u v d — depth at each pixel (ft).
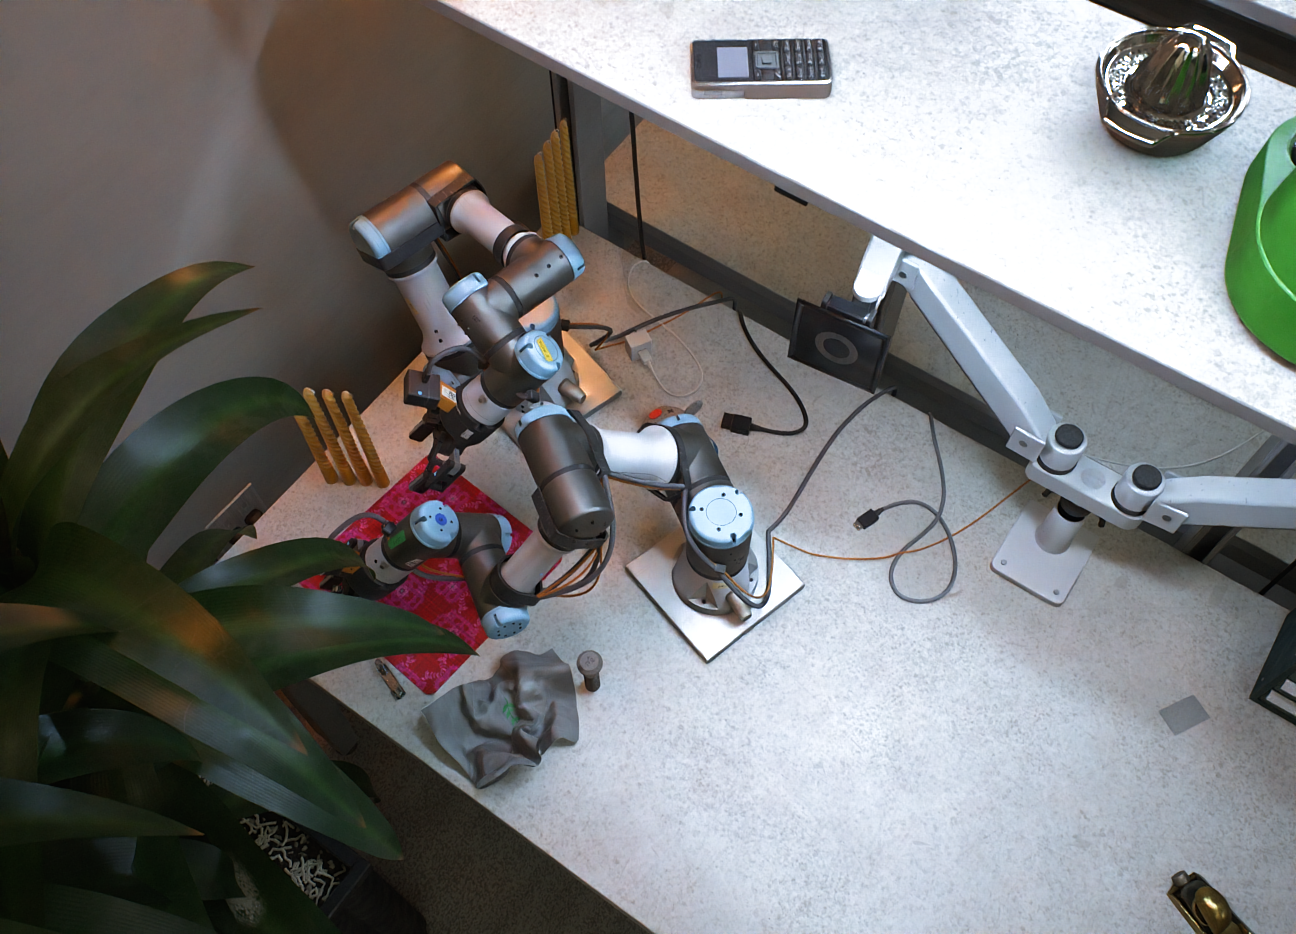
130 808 2.892
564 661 5.554
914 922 4.994
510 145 7.812
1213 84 3.587
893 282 5.617
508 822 5.190
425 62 6.622
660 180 7.050
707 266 6.886
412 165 7.004
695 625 5.594
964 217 3.499
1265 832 5.182
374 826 4.124
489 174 7.772
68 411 3.167
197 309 6.071
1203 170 3.591
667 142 7.200
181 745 3.773
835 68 3.805
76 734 3.480
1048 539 5.725
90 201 5.151
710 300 6.611
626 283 6.668
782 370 6.378
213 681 2.834
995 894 5.051
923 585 5.754
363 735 8.129
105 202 5.223
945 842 5.156
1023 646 5.602
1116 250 3.438
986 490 6.016
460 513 5.239
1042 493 5.510
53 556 3.227
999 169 3.592
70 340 5.457
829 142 3.647
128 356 3.150
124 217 5.358
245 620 3.824
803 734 5.387
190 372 6.272
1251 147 3.638
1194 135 3.435
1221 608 5.702
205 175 5.647
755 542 5.812
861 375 4.609
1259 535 5.895
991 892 5.055
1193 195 3.542
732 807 5.224
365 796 4.092
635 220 6.933
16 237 4.922
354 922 6.058
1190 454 6.124
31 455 3.235
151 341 3.160
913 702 5.464
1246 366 3.239
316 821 3.941
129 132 5.140
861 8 3.943
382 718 5.419
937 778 5.292
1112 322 3.311
